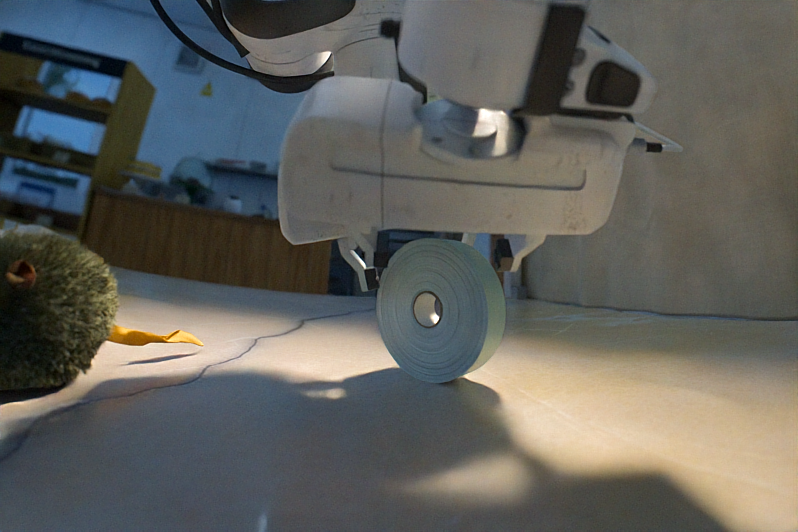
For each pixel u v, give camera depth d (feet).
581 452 0.484
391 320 0.912
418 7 0.531
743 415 0.545
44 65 8.664
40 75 8.508
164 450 0.308
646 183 2.063
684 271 1.708
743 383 0.701
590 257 2.261
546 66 0.540
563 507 0.343
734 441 0.460
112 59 5.267
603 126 0.777
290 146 0.558
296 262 6.046
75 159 4.608
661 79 2.124
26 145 4.123
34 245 0.362
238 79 12.494
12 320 0.290
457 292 0.874
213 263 5.279
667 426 0.551
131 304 0.929
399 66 0.986
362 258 10.607
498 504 0.348
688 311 1.626
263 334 1.005
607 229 2.252
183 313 1.014
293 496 0.303
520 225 0.768
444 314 0.863
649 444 0.493
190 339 0.673
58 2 9.268
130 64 5.446
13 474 0.166
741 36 1.733
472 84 0.531
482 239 9.501
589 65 0.596
